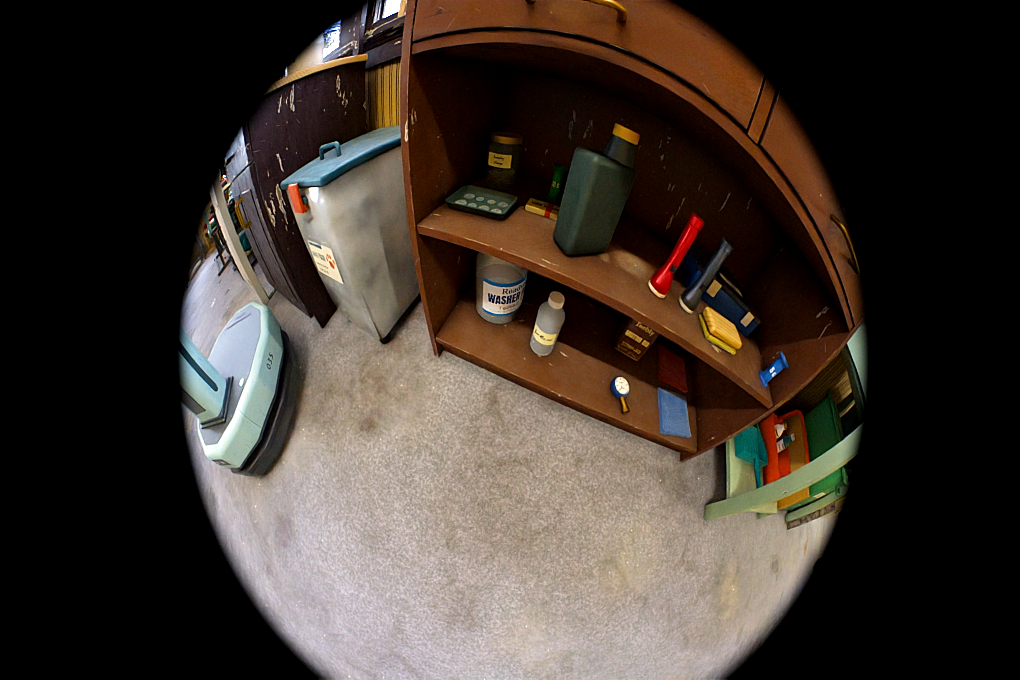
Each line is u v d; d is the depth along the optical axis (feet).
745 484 1.631
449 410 2.044
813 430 1.282
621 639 1.111
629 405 2.045
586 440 2.122
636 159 1.408
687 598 1.282
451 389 2.148
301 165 0.996
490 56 0.635
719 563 1.459
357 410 1.835
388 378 2.067
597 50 0.361
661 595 1.344
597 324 2.485
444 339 2.057
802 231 0.397
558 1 0.219
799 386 0.782
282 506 1.093
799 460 1.359
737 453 1.784
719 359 1.100
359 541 1.271
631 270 1.316
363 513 1.408
